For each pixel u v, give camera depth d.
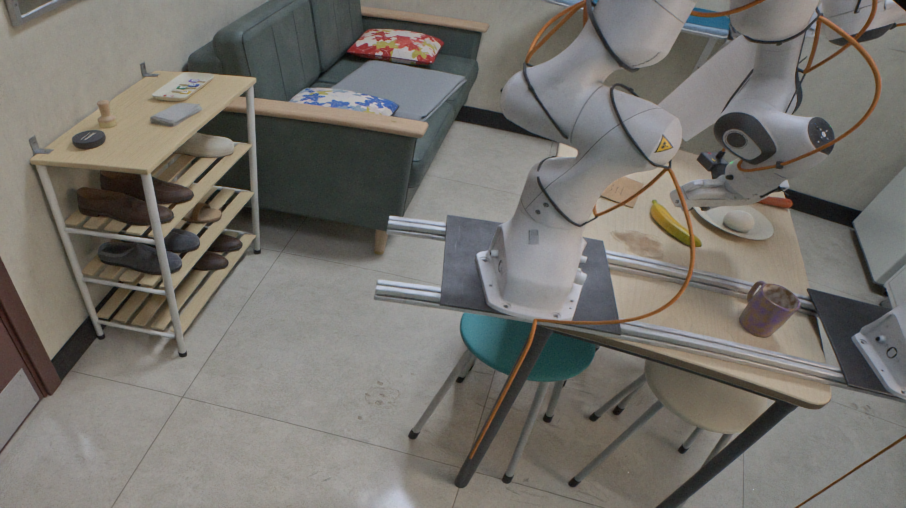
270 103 1.740
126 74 1.517
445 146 2.608
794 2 0.619
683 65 2.094
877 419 1.811
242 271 2.155
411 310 2.042
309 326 2.011
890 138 2.012
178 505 1.696
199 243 1.776
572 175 0.797
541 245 0.923
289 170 1.931
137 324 1.906
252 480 1.729
